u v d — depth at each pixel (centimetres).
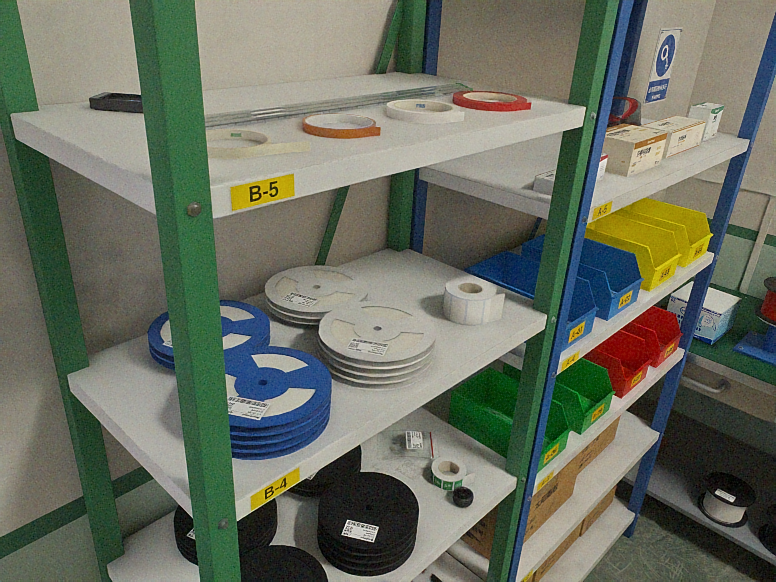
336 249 127.5
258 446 76.4
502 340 104.2
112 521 104.7
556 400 157.7
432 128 78.3
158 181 52.5
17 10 70.8
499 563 141.9
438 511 120.9
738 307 212.0
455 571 154.5
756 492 234.3
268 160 62.0
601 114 100.6
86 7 79.8
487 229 166.3
